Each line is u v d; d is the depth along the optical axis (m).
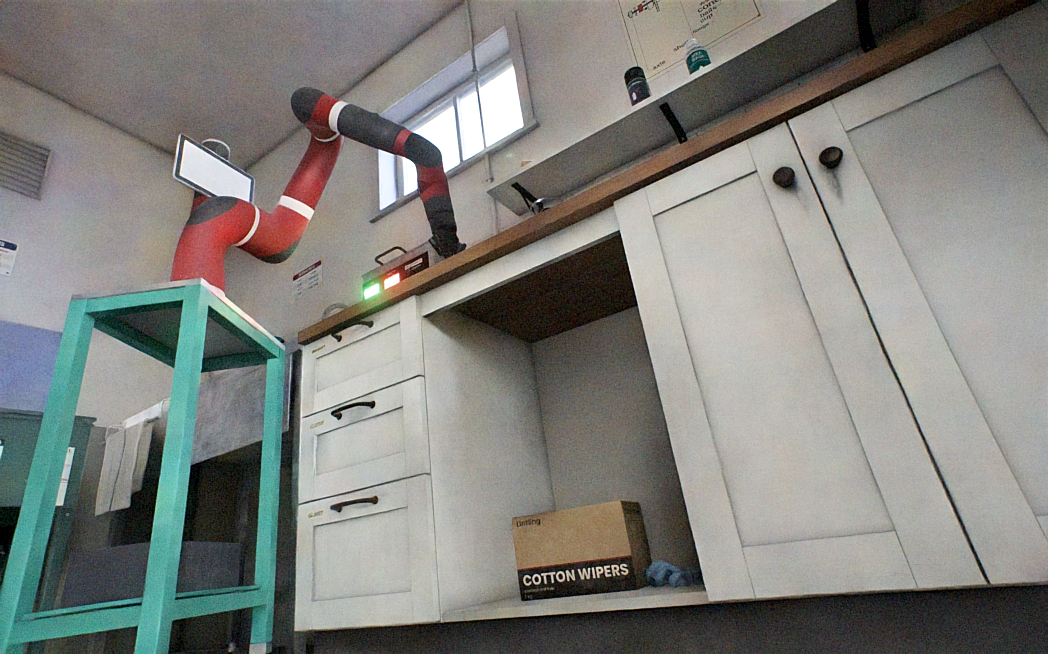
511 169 2.170
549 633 1.036
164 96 2.964
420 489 1.235
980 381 0.743
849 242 0.874
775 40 1.470
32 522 1.065
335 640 1.333
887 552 0.743
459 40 2.606
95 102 2.951
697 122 1.723
